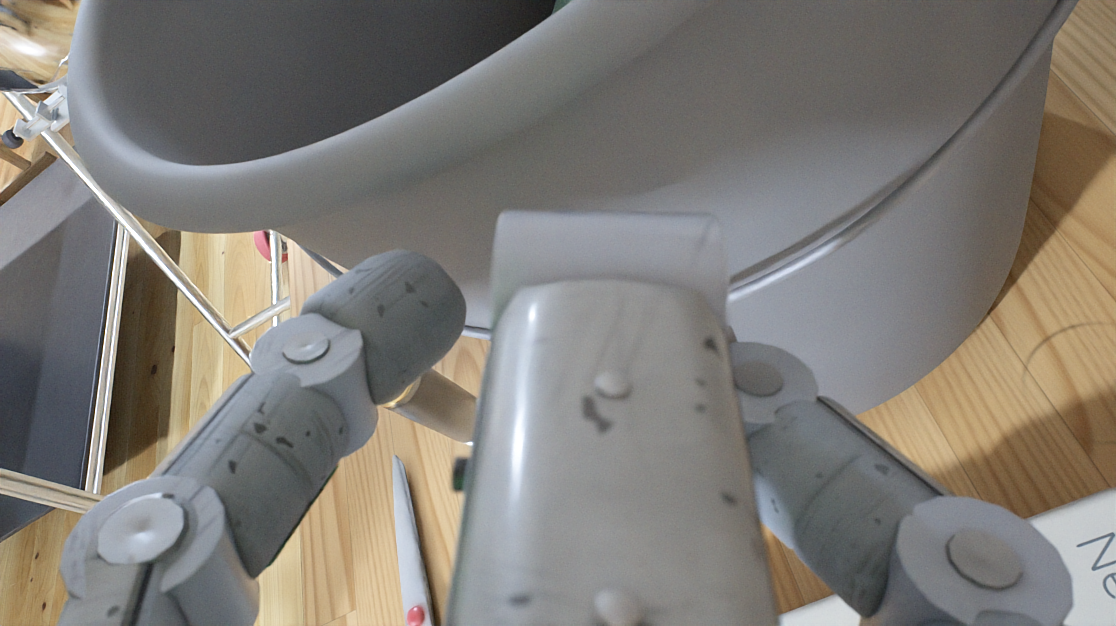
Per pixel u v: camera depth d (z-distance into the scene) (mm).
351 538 465
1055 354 311
